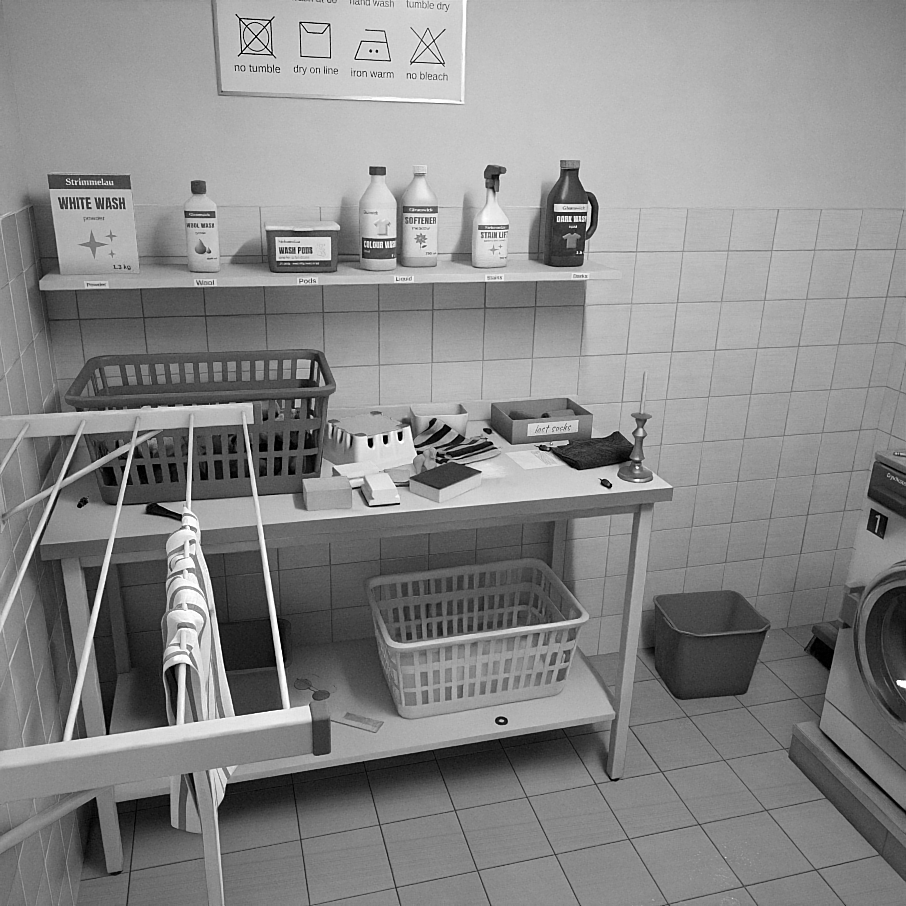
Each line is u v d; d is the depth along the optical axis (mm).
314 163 2165
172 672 862
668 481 2782
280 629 2325
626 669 2235
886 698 2083
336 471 1976
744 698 2737
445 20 2130
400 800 2278
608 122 2334
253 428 1845
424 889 2009
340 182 2198
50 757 667
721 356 2676
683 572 2927
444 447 2217
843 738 2300
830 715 2344
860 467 2982
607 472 2118
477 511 1915
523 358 2498
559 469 2130
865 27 2443
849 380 2842
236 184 2132
